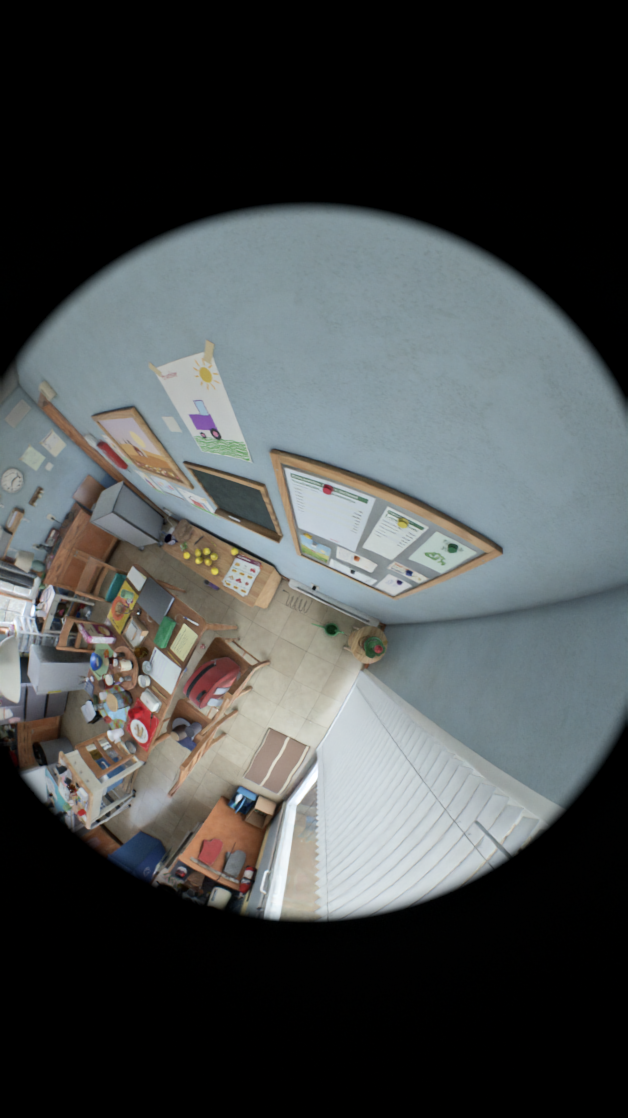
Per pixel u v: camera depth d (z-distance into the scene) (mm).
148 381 276
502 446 153
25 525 931
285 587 1927
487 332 65
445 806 204
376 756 597
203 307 121
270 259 62
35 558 1149
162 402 340
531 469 145
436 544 385
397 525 404
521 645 340
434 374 135
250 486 553
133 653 1010
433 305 71
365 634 1261
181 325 148
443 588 558
